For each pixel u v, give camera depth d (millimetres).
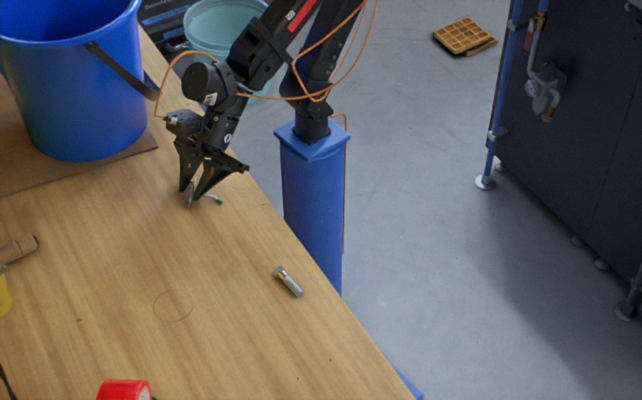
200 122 1347
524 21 2327
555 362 2278
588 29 2150
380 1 3503
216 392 1180
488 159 2675
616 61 2104
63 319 1267
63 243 1372
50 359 1217
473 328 2355
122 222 1405
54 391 1181
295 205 1658
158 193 1452
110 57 1334
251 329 1255
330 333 1250
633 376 2248
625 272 2369
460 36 3267
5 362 1214
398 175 2781
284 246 1368
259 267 1338
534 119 2484
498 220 2641
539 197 2603
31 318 1268
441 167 2808
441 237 2591
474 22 3308
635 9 1988
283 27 1353
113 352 1226
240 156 2844
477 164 2819
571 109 2321
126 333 1249
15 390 1182
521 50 2421
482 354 2295
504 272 2495
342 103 3040
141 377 1197
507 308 2404
